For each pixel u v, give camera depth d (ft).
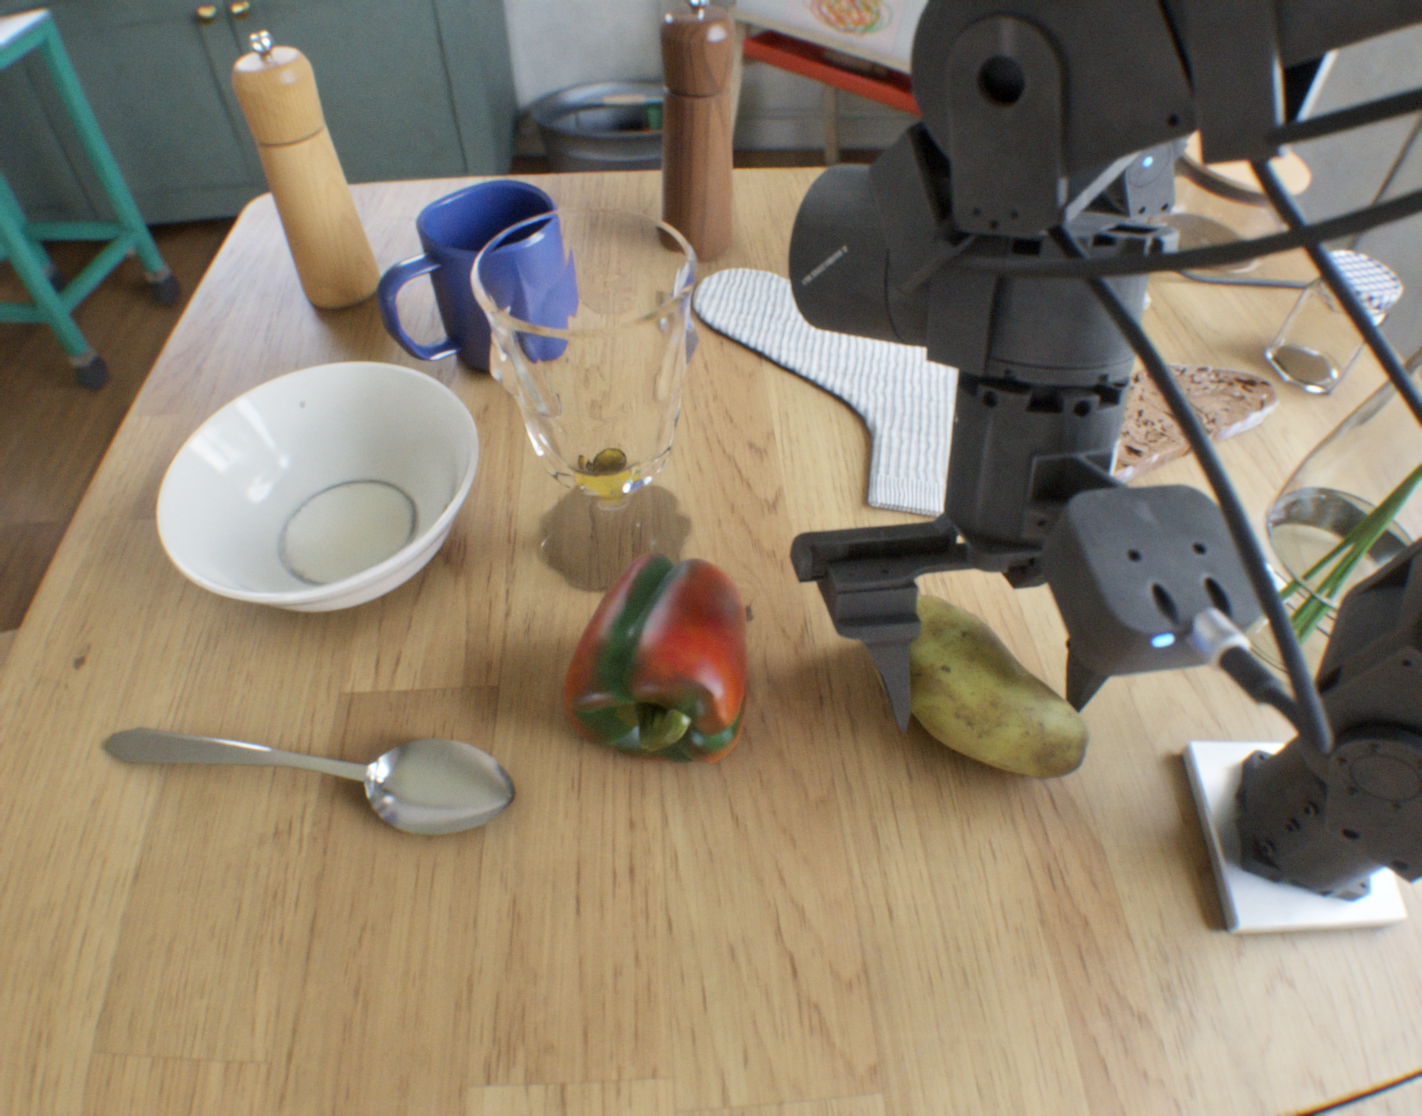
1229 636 0.633
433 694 1.239
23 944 0.972
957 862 1.089
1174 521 0.727
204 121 5.520
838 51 5.343
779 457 1.569
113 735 1.168
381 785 1.122
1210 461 0.598
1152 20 0.565
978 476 0.912
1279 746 1.157
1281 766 1.006
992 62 0.700
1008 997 0.979
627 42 6.734
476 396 1.668
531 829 1.111
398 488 1.450
